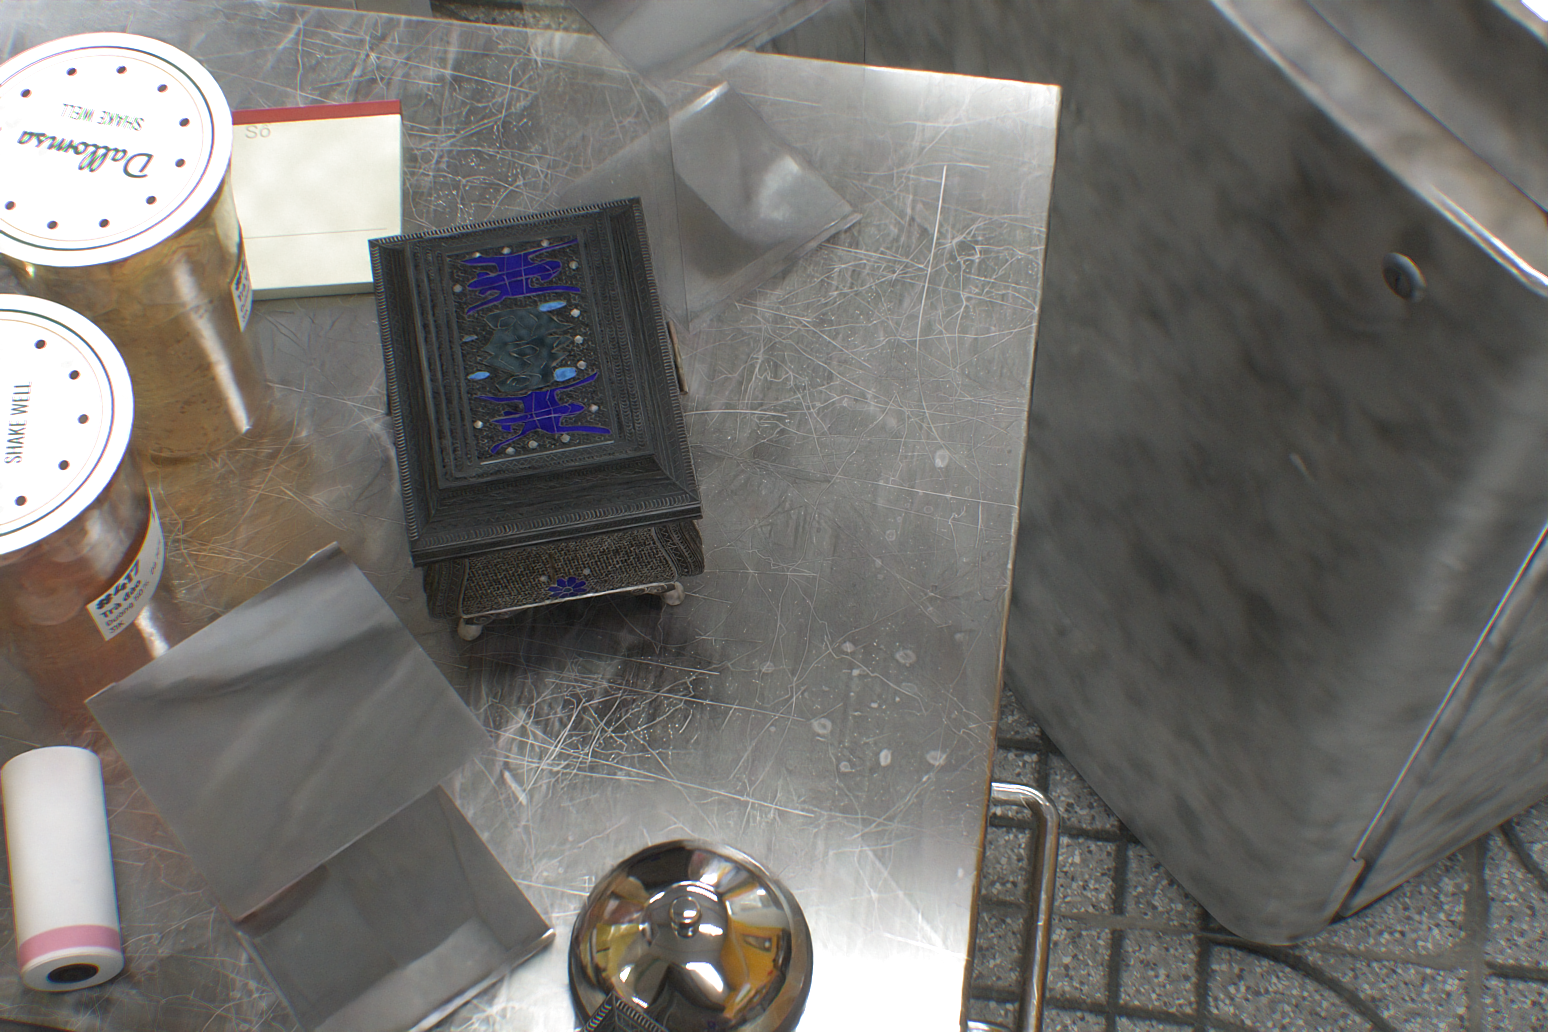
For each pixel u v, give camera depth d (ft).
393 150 3.301
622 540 2.815
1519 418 3.635
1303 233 3.767
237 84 3.389
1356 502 4.117
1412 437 3.857
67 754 2.801
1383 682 4.477
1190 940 5.929
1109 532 5.027
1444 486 3.877
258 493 3.081
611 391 2.740
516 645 2.979
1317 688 4.652
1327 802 4.993
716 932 2.634
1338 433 4.030
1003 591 3.011
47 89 2.726
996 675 2.958
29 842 2.744
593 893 2.725
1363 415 3.934
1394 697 4.515
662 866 2.692
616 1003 2.455
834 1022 2.754
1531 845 6.039
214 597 3.012
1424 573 4.107
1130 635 5.234
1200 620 4.892
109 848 2.796
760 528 3.054
